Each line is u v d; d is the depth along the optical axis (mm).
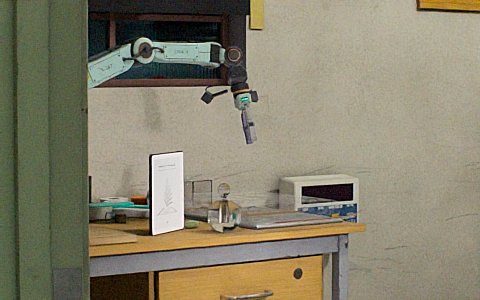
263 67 3957
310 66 4058
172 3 3759
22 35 1178
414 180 4329
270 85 3975
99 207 3351
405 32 4273
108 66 3046
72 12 1215
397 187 4288
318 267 3240
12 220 1191
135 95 3712
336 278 3283
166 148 3779
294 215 3376
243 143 3930
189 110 3816
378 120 4226
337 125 4131
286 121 4017
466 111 4449
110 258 2906
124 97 3692
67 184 1222
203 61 3224
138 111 3720
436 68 4359
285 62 4003
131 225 3256
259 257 3137
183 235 3062
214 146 3872
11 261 1193
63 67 1213
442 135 4390
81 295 1235
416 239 4348
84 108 1234
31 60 1185
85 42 1231
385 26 4222
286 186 3941
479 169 4499
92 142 3642
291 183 3921
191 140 3826
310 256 3226
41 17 1188
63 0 1209
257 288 3138
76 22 1218
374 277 4253
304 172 4066
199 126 3839
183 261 3015
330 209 3990
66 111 1217
